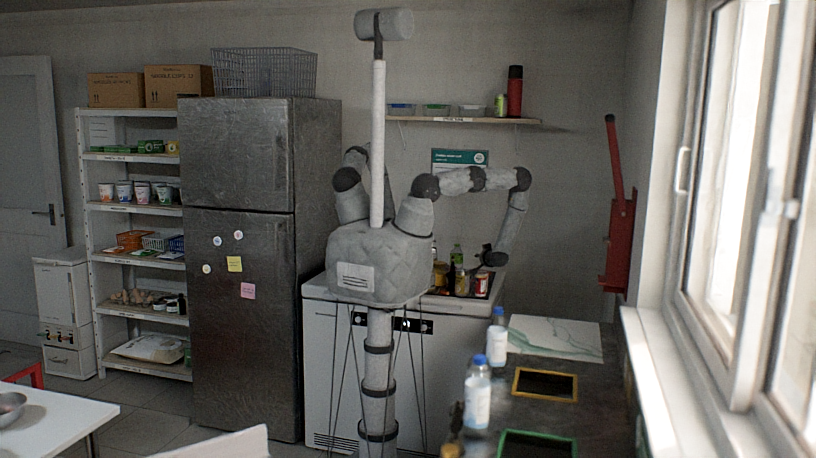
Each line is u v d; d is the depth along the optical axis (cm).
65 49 378.6
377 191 220.5
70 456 288.0
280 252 279.7
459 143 318.4
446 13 307.3
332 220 325.7
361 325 276.2
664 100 164.4
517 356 202.3
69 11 371.5
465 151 317.7
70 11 371.3
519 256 320.9
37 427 178.8
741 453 92.9
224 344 299.0
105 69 372.7
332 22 325.3
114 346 389.1
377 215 222.3
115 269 385.3
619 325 208.9
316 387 290.0
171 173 373.3
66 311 357.9
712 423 108.8
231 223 284.3
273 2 332.0
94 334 371.1
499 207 318.9
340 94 331.9
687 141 160.7
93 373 372.3
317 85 334.7
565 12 291.1
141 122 372.5
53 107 376.3
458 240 328.8
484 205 321.0
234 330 295.6
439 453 277.9
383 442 224.1
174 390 360.4
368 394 235.9
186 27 351.0
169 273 388.4
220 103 273.8
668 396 120.9
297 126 275.7
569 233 311.1
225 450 139.4
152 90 326.3
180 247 363.3
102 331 377.7
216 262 291.0
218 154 279.2
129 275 398.2
